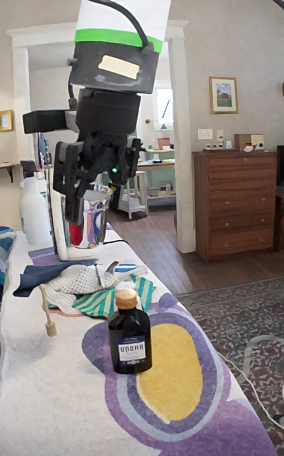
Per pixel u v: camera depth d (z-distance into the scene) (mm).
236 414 342
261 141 2927
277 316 2007
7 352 507
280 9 2793
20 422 351
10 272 859
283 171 3122
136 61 306
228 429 320
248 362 1602
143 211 5100
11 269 880
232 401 369
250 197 2855
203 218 2989
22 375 451
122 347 439
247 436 301
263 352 1666
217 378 421
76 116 357
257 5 2750
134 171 448
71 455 304
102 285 701
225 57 2868
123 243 1036
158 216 4787
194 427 342
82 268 704
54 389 424
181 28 2703
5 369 461
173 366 470
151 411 379
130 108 343
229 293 2399
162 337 550
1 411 367
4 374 449
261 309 2122
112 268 779
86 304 676
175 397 403
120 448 317
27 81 2686
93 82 310
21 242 1120
